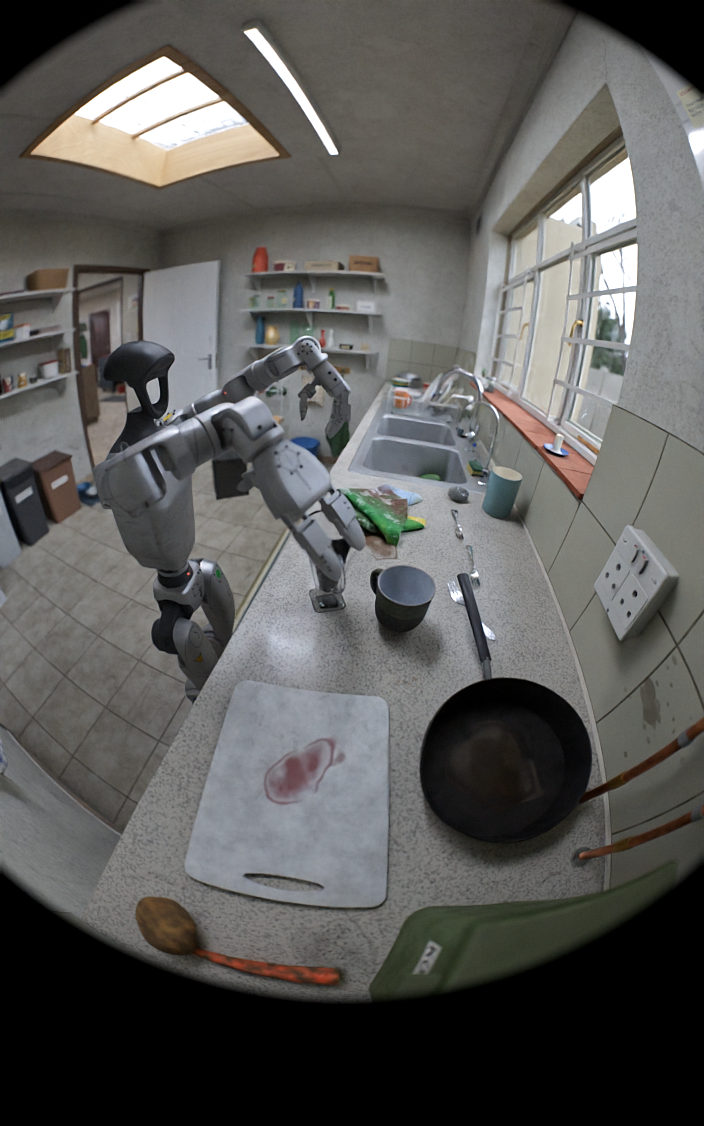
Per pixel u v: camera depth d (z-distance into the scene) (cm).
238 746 28.7
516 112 58.0
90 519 201.7
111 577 156.2
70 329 172.0
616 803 15.1
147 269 254.4
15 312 128.7
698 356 22.5
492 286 157.6
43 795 26.0
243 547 201.0
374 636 48.4
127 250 217.6
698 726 9.5
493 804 22.2
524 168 74.3
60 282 146.7
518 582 60.8
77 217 141.8
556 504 64.1
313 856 16.9
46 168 59.2
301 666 42.2
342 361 286.0
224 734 29.8
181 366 296.4
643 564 28.4
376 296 254.6
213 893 10.2
